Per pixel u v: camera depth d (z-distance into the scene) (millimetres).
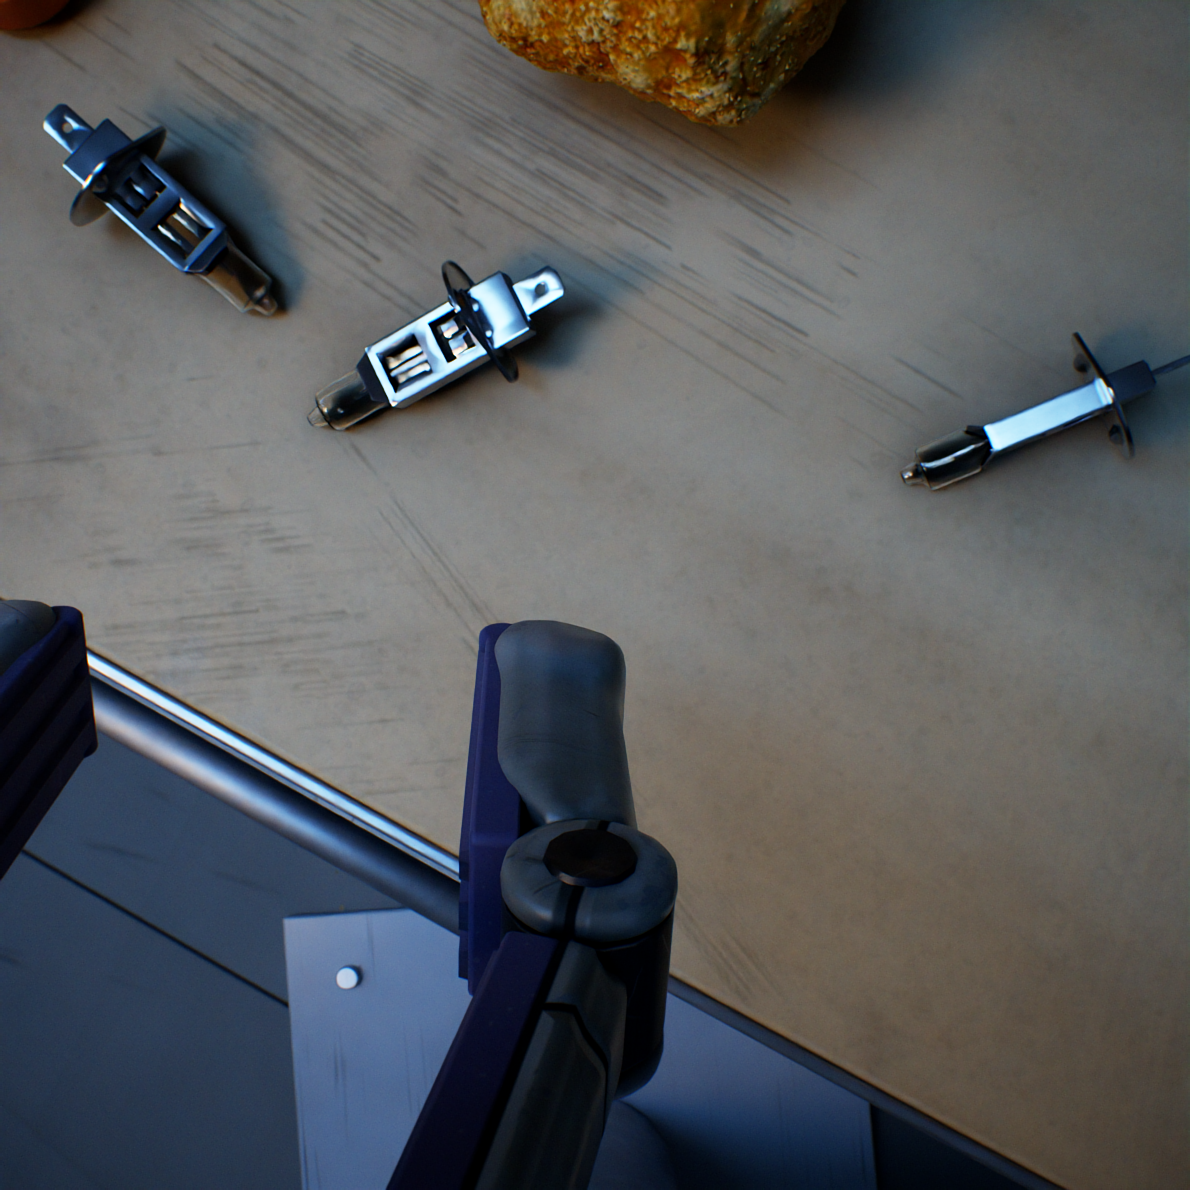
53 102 267
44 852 1137
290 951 1107
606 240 260
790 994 247
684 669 253
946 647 251
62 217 265
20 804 118
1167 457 252
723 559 254
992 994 245
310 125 265
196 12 268
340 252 262
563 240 261
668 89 222
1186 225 256
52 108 267
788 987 247
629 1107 1079
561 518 256
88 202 249
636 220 260
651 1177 945
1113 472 253
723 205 260
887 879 248
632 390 258
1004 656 250
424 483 258
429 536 257
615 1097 95
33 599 259
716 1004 248
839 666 251
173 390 261
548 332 259
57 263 264
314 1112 1094
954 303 257
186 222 254
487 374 259
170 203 252
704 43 212
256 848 1130
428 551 256
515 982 83
